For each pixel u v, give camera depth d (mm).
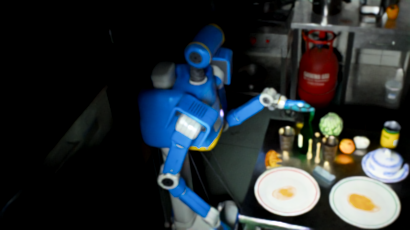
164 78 1996
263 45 3467
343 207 1931
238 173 3372
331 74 3646
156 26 4447
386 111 3789
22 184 2220
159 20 3557
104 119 2918
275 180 2088
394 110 3790
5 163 2718
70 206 3026
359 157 2165
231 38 3515
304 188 2035
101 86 2859
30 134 2532
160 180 2073
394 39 3152
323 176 2055
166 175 2049
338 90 4081
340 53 4025
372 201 1943
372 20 3182
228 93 4195
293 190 2031
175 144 1937
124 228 3058
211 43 1854
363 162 2119
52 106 3013
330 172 2105
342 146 2167
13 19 2984
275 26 3480
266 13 3611
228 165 3448
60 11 3119
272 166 2160
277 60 4154
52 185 2340
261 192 2029
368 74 3850
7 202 2133
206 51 1817
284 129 2233
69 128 2545
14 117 2840
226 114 2415
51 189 2340
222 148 3606
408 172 2063
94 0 3034
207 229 2566
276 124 2413
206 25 1937
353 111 3827
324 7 3303
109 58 3315
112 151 3343
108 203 3248
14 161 2678
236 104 4049
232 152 3559
